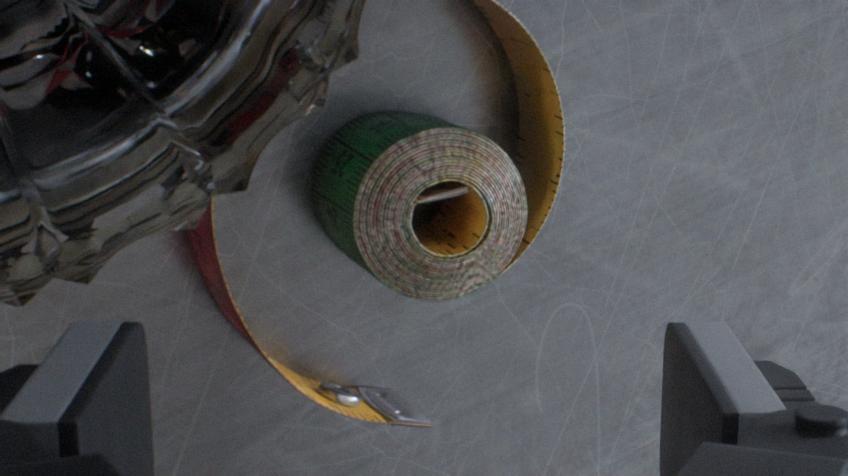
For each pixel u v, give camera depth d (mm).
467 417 325
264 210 284
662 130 329
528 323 326
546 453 340
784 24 339
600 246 330
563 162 296
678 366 176
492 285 318
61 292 267
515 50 296
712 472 118
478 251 289
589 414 344
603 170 324
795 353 374
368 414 294
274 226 286
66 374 149
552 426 339
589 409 343
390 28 286
